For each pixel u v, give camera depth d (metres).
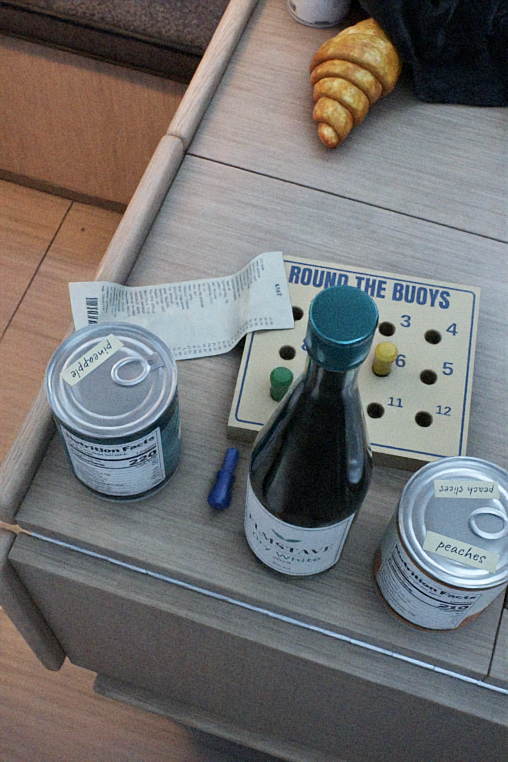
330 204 0.852
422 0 0.878
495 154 0.884
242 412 0.732
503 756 0.763
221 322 0.793
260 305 0.773
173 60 1.356
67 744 1.327
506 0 0.931
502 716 0.684
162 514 0.719
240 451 0.743
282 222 0.842
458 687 0.692
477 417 0.762
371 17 0.911
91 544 0.708
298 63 0.928
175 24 1.324
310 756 1.009
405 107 0.906
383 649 0.699
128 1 1.332
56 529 0.711
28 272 1.670
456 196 0.860
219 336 0.788
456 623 0.659
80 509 0.719
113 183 1.663
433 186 0.865
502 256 0.832
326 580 0.700
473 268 0.826
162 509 0.721
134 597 0.715
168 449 0.683
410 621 0.672
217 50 0.907
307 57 0.931
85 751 1.323
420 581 0.606
